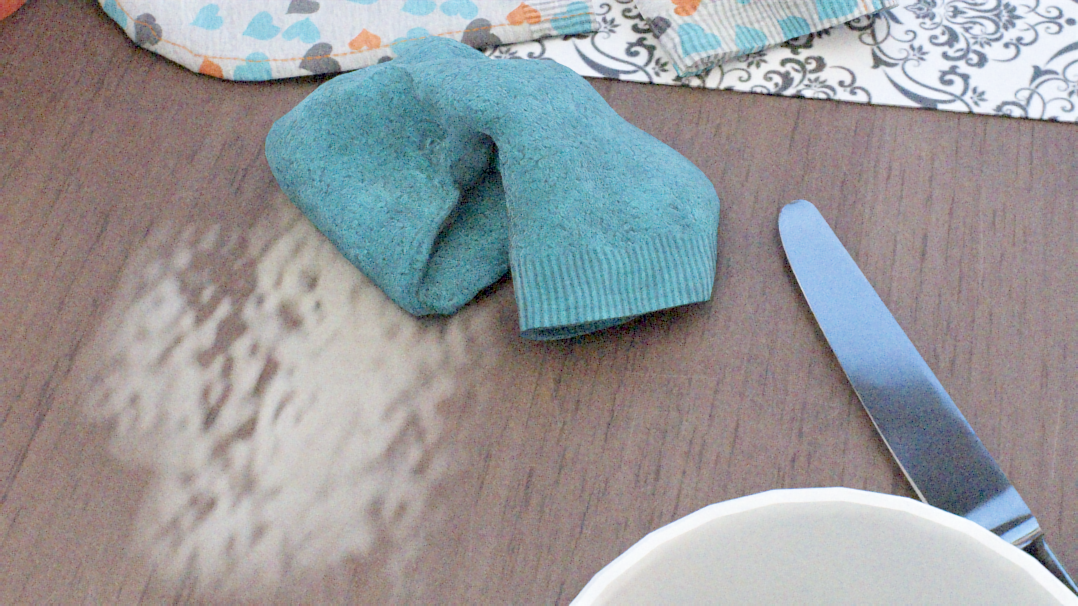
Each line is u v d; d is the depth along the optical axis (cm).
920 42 55.1
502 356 48.0
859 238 50.2
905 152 52.3
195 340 48.8
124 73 56.1
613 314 46.6
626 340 48.1
